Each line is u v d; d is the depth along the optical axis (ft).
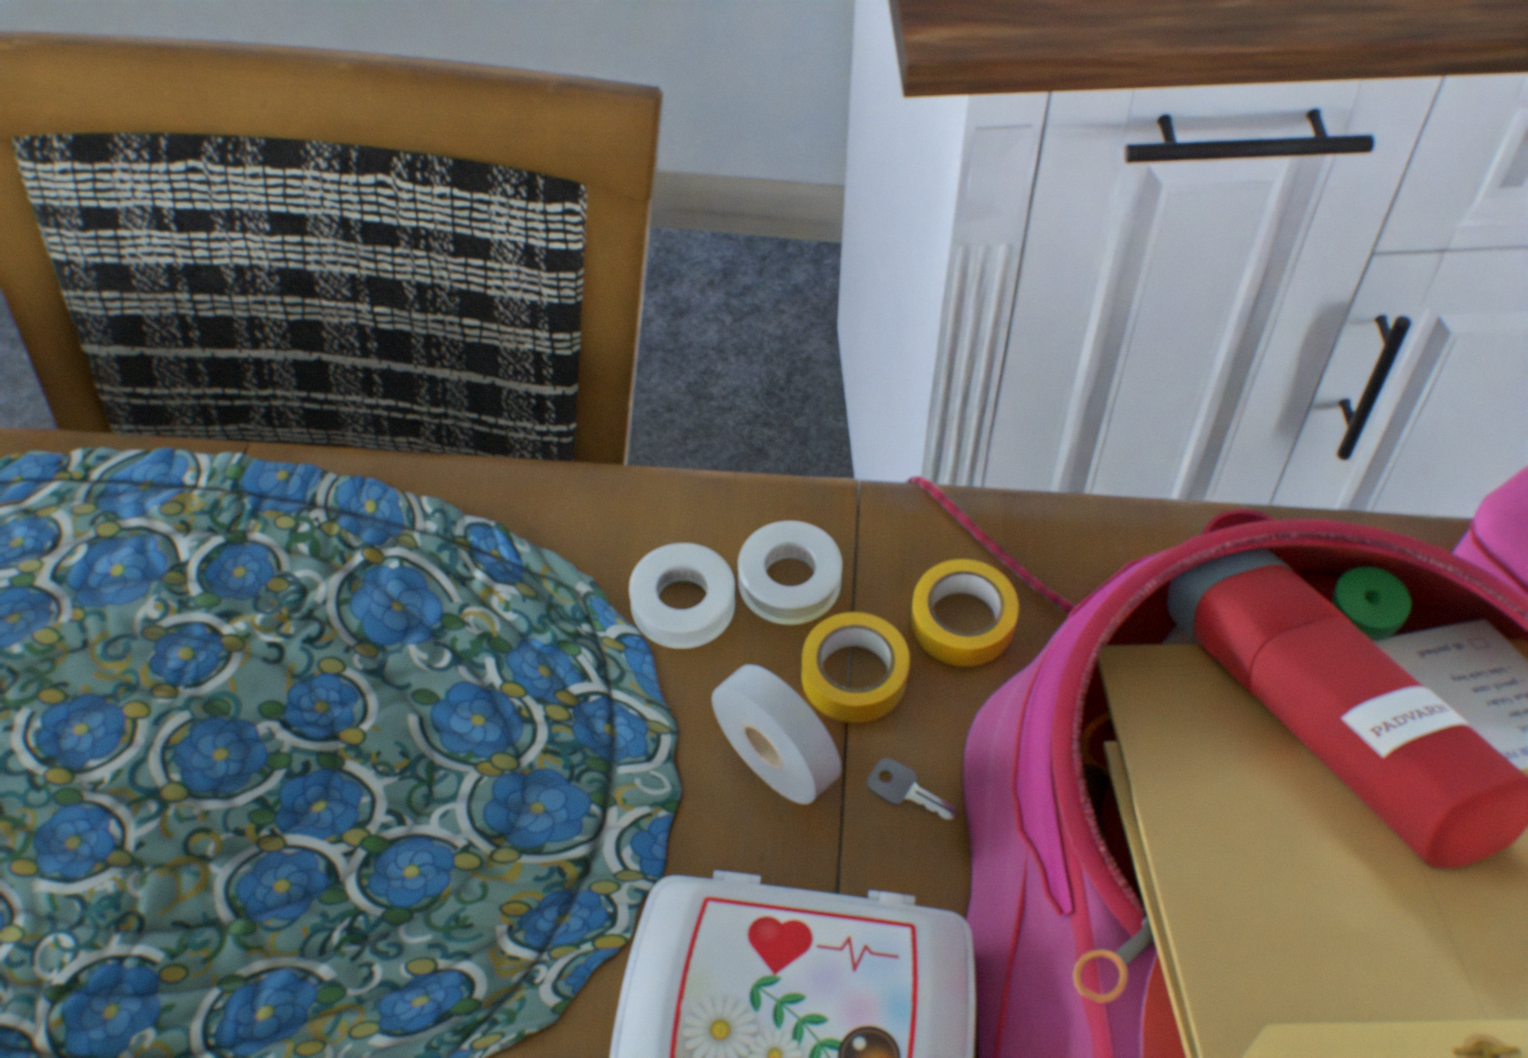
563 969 2.867
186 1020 2.818
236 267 3.880
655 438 6.595
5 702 3.139
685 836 3.025
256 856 2.981
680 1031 2.591
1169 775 2.778
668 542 3.370
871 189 5.433
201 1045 2.795
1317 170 3.794
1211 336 4.216
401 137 3.700
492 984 2.857
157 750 3.088
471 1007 2.835
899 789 3.073
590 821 3.021
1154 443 4.552
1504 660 3.010
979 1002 2.789
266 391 4.099
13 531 3.346
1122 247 3.988
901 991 2.630
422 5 6.463
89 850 2.980
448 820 3.013
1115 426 4.481
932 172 4.100
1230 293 4.094
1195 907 2.541
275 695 3.148
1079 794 2.745
